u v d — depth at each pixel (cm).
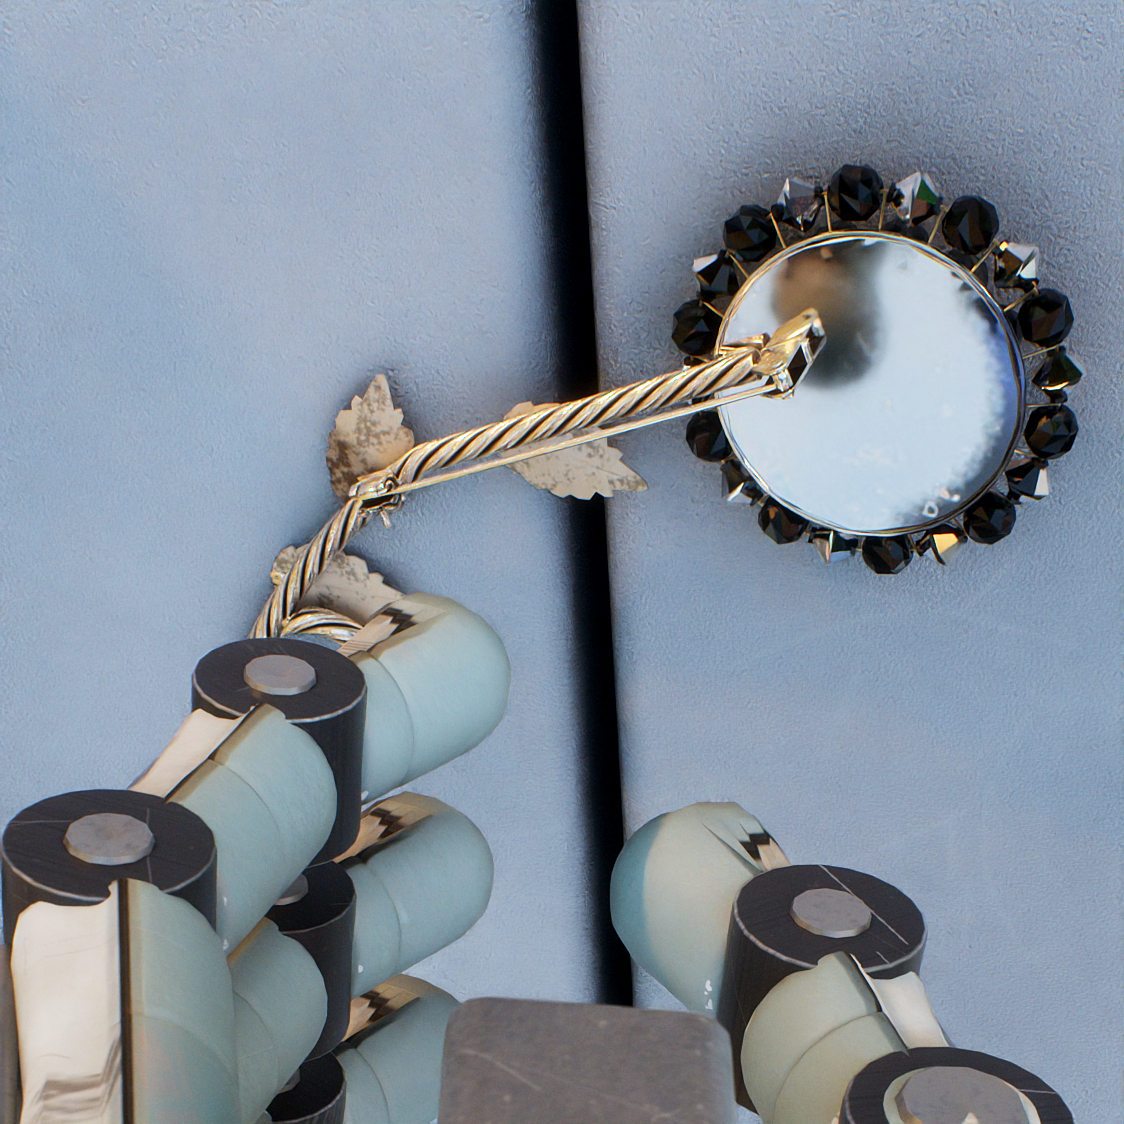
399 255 30.2
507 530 32.0
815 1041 22.2
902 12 27.9
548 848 34.6
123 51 29.3
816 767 33.3
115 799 20.1
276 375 31.2
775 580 31.9
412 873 23.7
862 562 31.6
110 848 19.4
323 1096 24.0
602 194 29.5
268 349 31.1
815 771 33.3
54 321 31.3
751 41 28.3
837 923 23.1
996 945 34.5
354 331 30.8
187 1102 17.4
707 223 29.5
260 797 20.8
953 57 28.1
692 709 33.1
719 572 31.9
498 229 29.8
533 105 29.3
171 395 31.6
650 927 24.1
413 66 28.9
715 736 33.2
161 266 30.7
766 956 22.8
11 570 33.3
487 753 33.9
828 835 33.9
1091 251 29.1
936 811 33.4
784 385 28.5
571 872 34.9
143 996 18.1
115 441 32.0
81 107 29.8
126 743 34.6
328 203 30.0
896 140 28.7
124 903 18.9
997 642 31.9
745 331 29.1
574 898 35.1
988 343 28.3
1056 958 34.5
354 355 31.0
